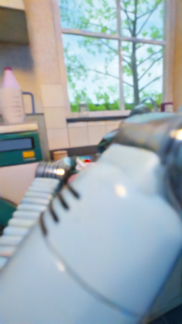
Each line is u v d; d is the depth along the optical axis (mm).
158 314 946
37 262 115
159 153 134
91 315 104
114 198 121
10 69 757
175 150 133
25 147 550
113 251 110
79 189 138
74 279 105
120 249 111
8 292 114
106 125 1234
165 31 1484
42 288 106
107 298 106
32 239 131
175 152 133
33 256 119
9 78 752
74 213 124
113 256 110
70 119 1111
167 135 135
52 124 1092
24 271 116
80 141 1186
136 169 136
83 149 1194
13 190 569
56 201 148
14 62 953
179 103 1538
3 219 531
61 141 1136
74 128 1151
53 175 405
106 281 107
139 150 152
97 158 1099
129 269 111
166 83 1564
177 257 136
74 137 1164
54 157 1030
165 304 959
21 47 951
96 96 14201
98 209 120
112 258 109
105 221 116
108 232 113
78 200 130
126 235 114
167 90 1566
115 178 132
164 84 1590
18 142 539
